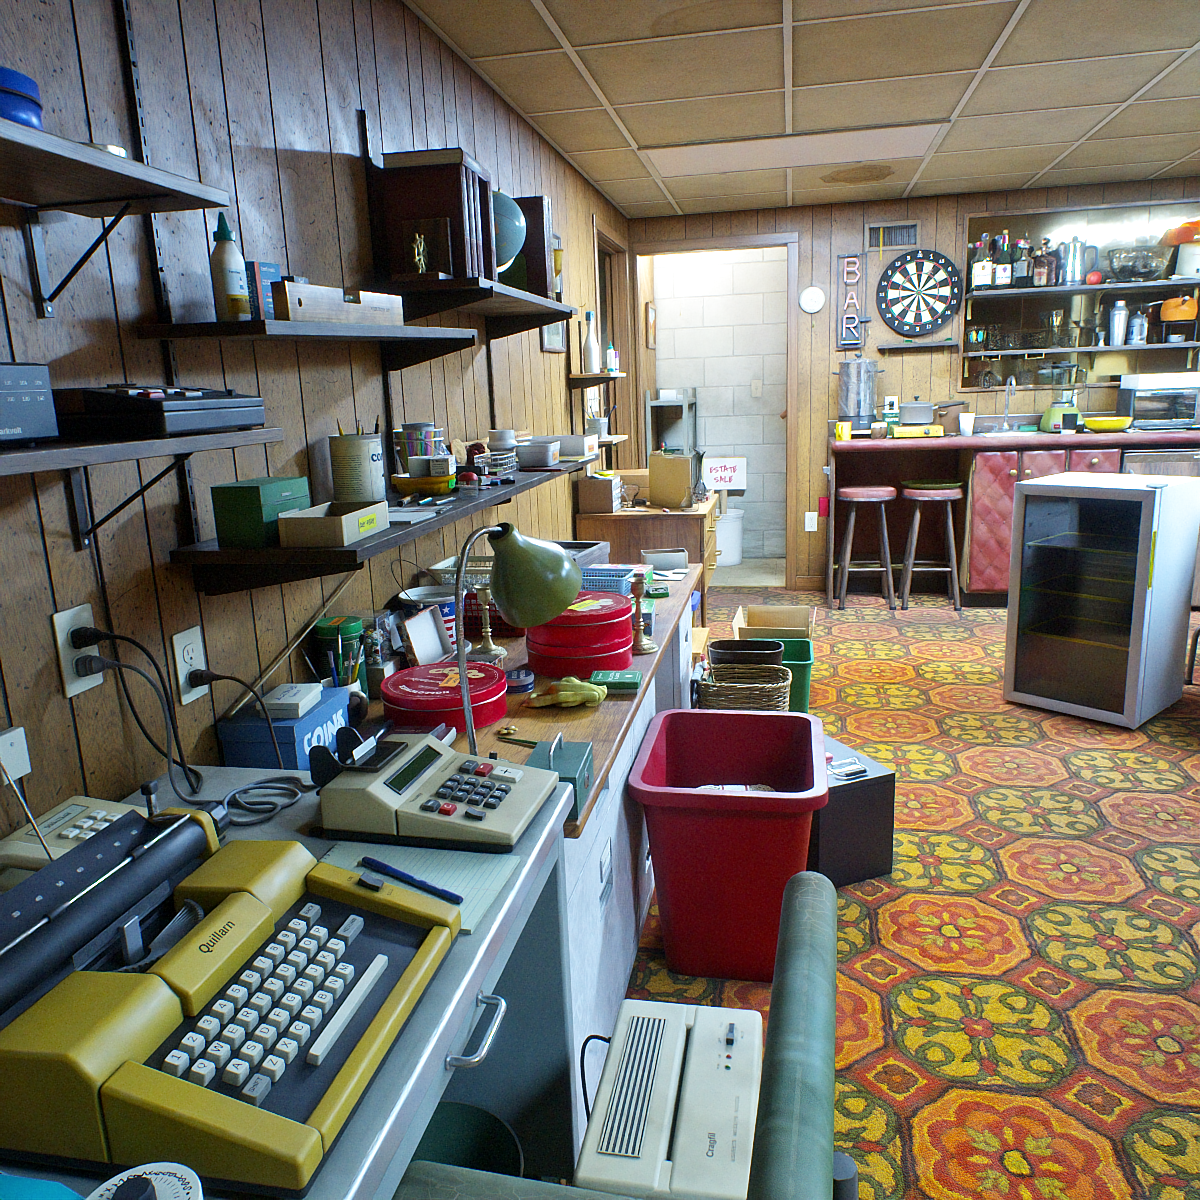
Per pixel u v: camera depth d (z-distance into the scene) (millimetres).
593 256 4590
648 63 2865
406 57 2358
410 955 859
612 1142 1101
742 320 6549
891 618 5061
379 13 2203
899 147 4019
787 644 3654
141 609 1408
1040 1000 1962
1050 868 2476
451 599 2248
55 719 1244
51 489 1235
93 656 1279
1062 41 2820
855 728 3510
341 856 1110
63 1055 643
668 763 2370
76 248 1275
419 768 1220
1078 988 1995
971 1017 1919
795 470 5657
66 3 1255
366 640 1976
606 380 4309
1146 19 2667
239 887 854
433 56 2535
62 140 950
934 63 2974
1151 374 4879
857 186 4873
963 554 5244
